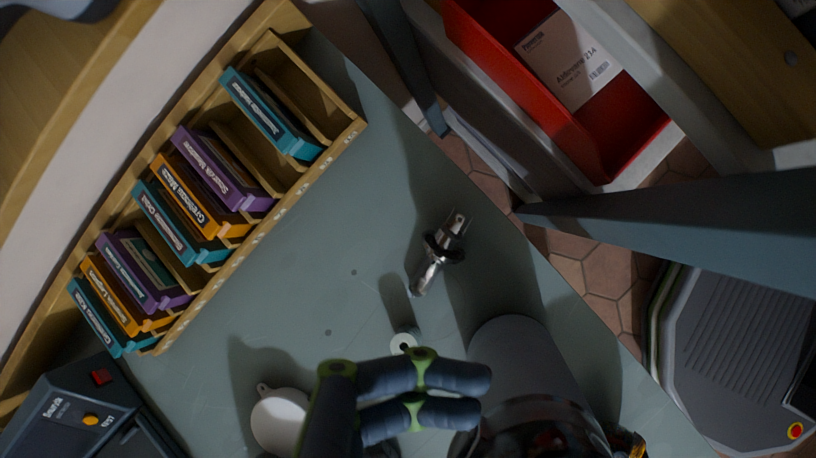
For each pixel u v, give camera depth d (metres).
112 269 0.417
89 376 0.445
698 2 0.147
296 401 0.435
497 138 0.741
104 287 0.398
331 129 0.432
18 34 0.170
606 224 0.360
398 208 0.434
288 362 0.460
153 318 0.418
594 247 1.265
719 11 0.145
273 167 0.443
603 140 0.491
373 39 0.636
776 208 0.139
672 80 0.188
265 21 0.374
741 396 0.968
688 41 0.171
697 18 0.155
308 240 0.450
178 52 0.365
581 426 0.195
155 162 0.381
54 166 0.340
